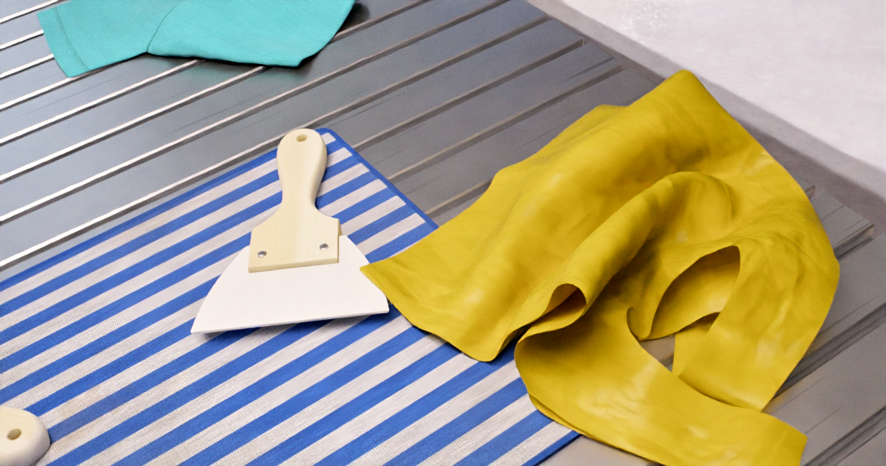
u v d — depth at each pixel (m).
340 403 0.636
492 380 0.638
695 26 2.403
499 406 0.622
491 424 0.613
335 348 0.670
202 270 0.737
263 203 0.786
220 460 0.613
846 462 0.575
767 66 2.258
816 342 0.640
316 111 0.875
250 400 0.645
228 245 0.754
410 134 0.838
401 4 0.993
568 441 0.600
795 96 2.170
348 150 0.824
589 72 0.878
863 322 0.652
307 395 0.643
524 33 0.933
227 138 0.859
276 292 0.691
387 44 0.942
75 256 0.762
